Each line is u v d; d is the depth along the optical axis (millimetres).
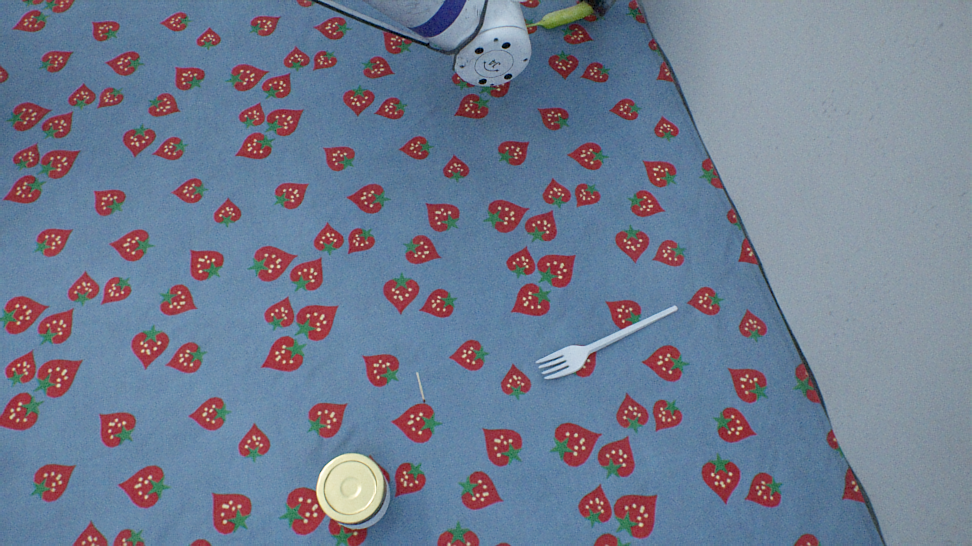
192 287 959
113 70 1114
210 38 1148
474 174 1052
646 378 925
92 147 1050
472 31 818
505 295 969
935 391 712
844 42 745
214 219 1005
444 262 988
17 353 910
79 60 1120
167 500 839
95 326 930
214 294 955
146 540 819
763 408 913
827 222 831
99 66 1116
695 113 1100
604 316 961
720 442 892
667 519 850
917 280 715
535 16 1191
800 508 860
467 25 812
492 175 1052
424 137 1077
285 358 920
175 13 1169
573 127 1095
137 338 925
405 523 838
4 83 1096
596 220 1025
